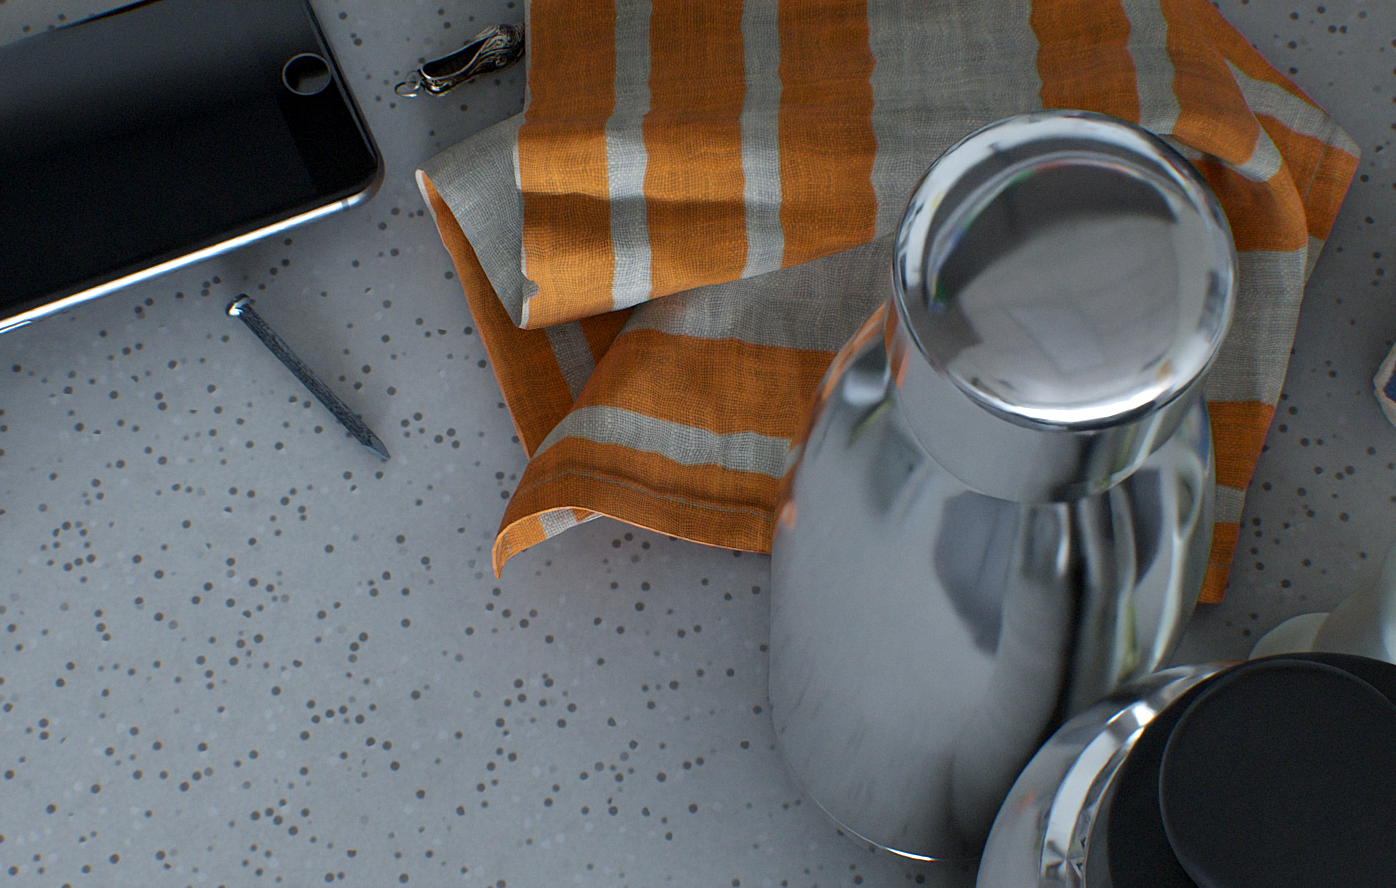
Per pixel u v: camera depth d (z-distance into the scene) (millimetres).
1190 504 394
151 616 591
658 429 589
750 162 582
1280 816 316
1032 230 334
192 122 609
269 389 607
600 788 577
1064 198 336
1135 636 412
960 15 609
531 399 598
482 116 627
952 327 334
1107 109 576
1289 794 317
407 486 599
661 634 587
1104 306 331
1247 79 613
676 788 577
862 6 614
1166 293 333
